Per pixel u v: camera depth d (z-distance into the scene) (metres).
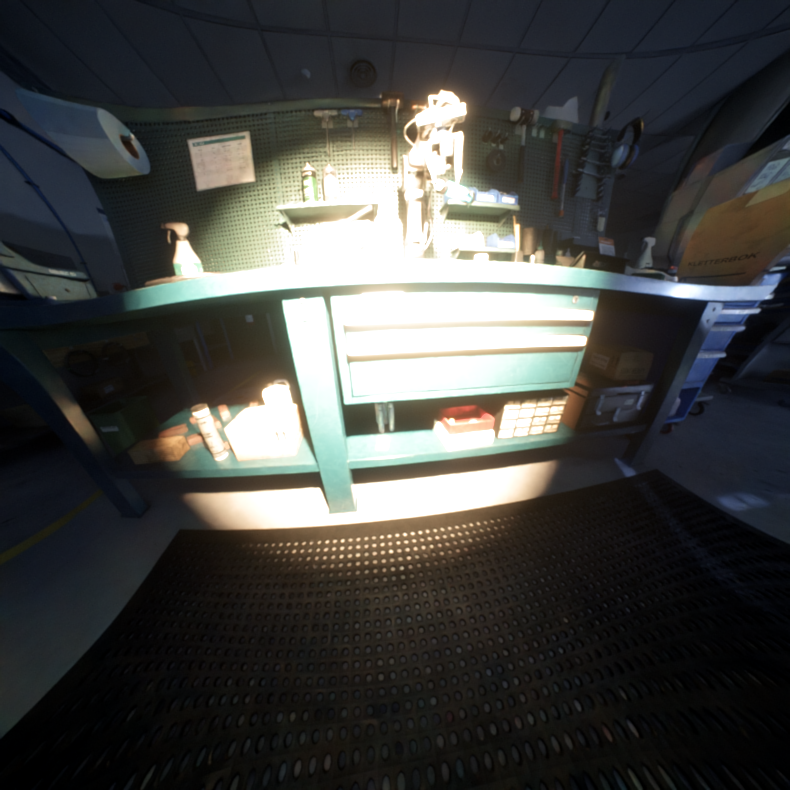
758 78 1.858
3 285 0.412
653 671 0.378
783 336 1.428
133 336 2.018
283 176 0.881
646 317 1.012
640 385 0.823
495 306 0.590
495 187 0.975
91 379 1.858
